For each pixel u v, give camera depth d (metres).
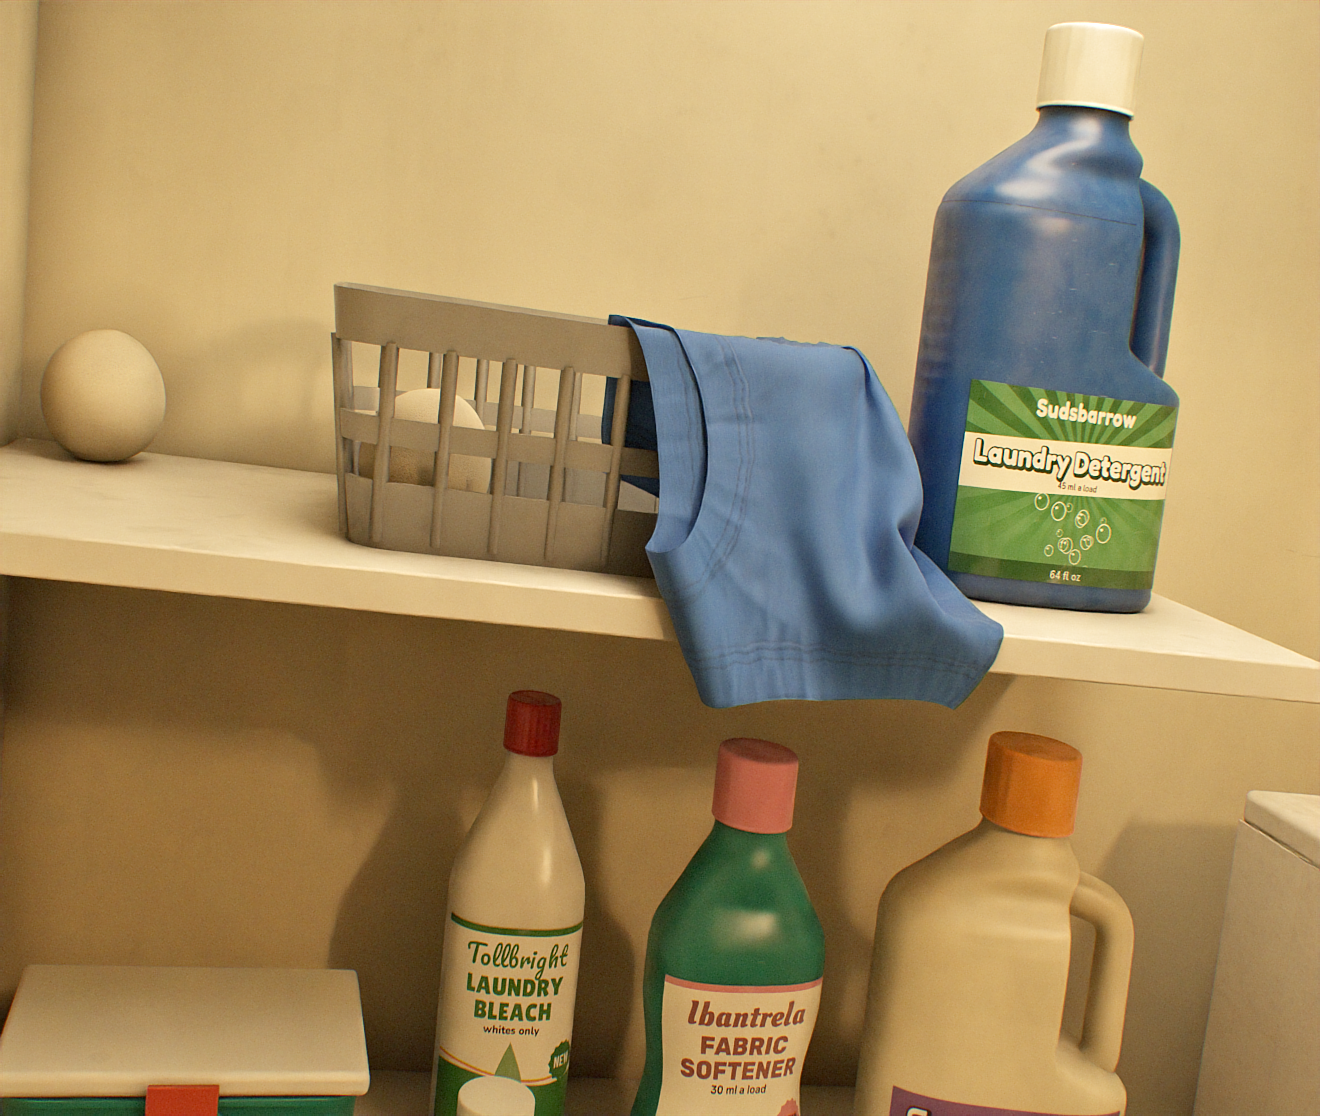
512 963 0.896
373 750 1.008
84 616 0.959
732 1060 0.861
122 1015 0.795
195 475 0.885
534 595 0.708
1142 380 0.851
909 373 1.044
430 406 0.756
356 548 0.734
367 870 1.019
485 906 0.891
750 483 0.738
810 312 1.024
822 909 1.090
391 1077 1.031
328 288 0.959
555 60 0.966
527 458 0.742
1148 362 0.889
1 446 0.893
